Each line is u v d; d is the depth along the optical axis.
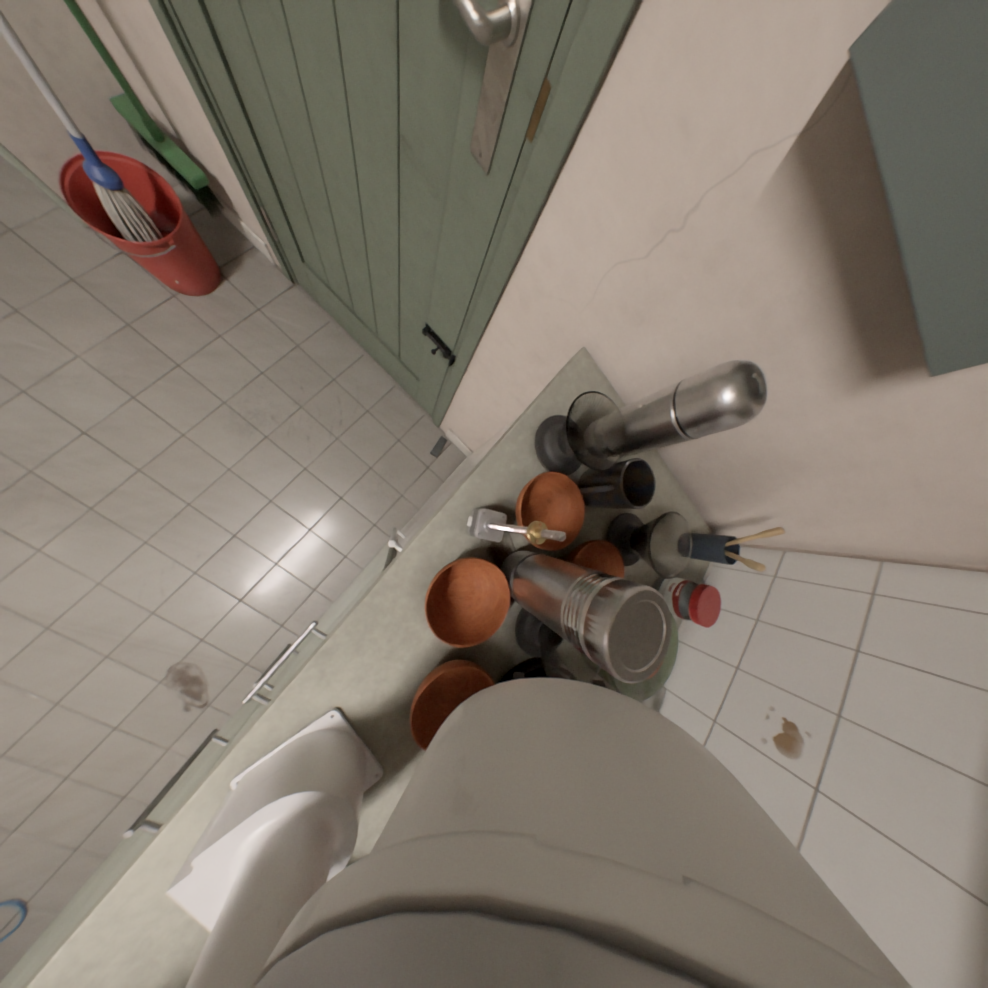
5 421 0.745
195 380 0.908
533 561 0.297
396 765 0.321
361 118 0.393
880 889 0.232
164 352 0.876
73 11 0.500
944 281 0.162
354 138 0.425
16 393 0.752
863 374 0.259
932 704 0.272
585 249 0.335
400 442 1.173
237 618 0.958
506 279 0.430
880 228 0.196
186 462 0.901
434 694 0.329
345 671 0.300
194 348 0.906
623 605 0.171
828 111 0.176
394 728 0.320
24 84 0.584
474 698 0.060
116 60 0.639
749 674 0.399
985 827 0.217
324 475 1.063
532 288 0.424
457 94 0.303
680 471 0.515
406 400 1.181
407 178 0.423
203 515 0.920
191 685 0.908
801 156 0.195
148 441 0.864
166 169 0.759
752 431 0.371
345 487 1.092
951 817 0.230
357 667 0.304
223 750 0.393
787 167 0.202
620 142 0.247
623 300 0.353
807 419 0.318
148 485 0.865
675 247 0.280
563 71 0.230
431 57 0.292
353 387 1.100
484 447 0.806
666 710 0.447
